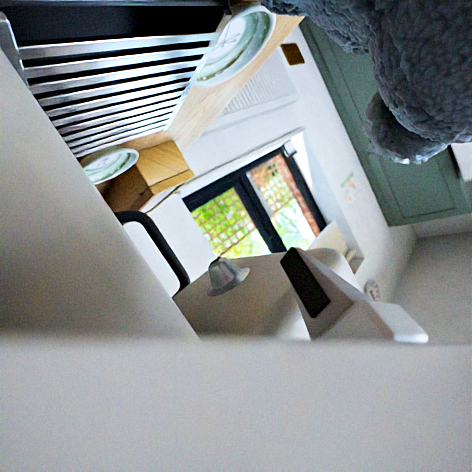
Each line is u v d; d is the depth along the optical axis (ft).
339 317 0.208
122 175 1.437
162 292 0.266
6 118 0.202
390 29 0.378
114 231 0.243
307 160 6.114
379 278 6.718
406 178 6.555
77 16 0.424
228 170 4.244
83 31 0.457
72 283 0.209
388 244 7.410
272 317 0.361
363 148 6.860
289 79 5.179
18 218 0.195
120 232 0.250
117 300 0.226
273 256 0.578
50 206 0.208
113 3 0.311
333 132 6.595
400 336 0.172
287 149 5.637
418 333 0.185
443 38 0.334
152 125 0.688
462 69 0.341
